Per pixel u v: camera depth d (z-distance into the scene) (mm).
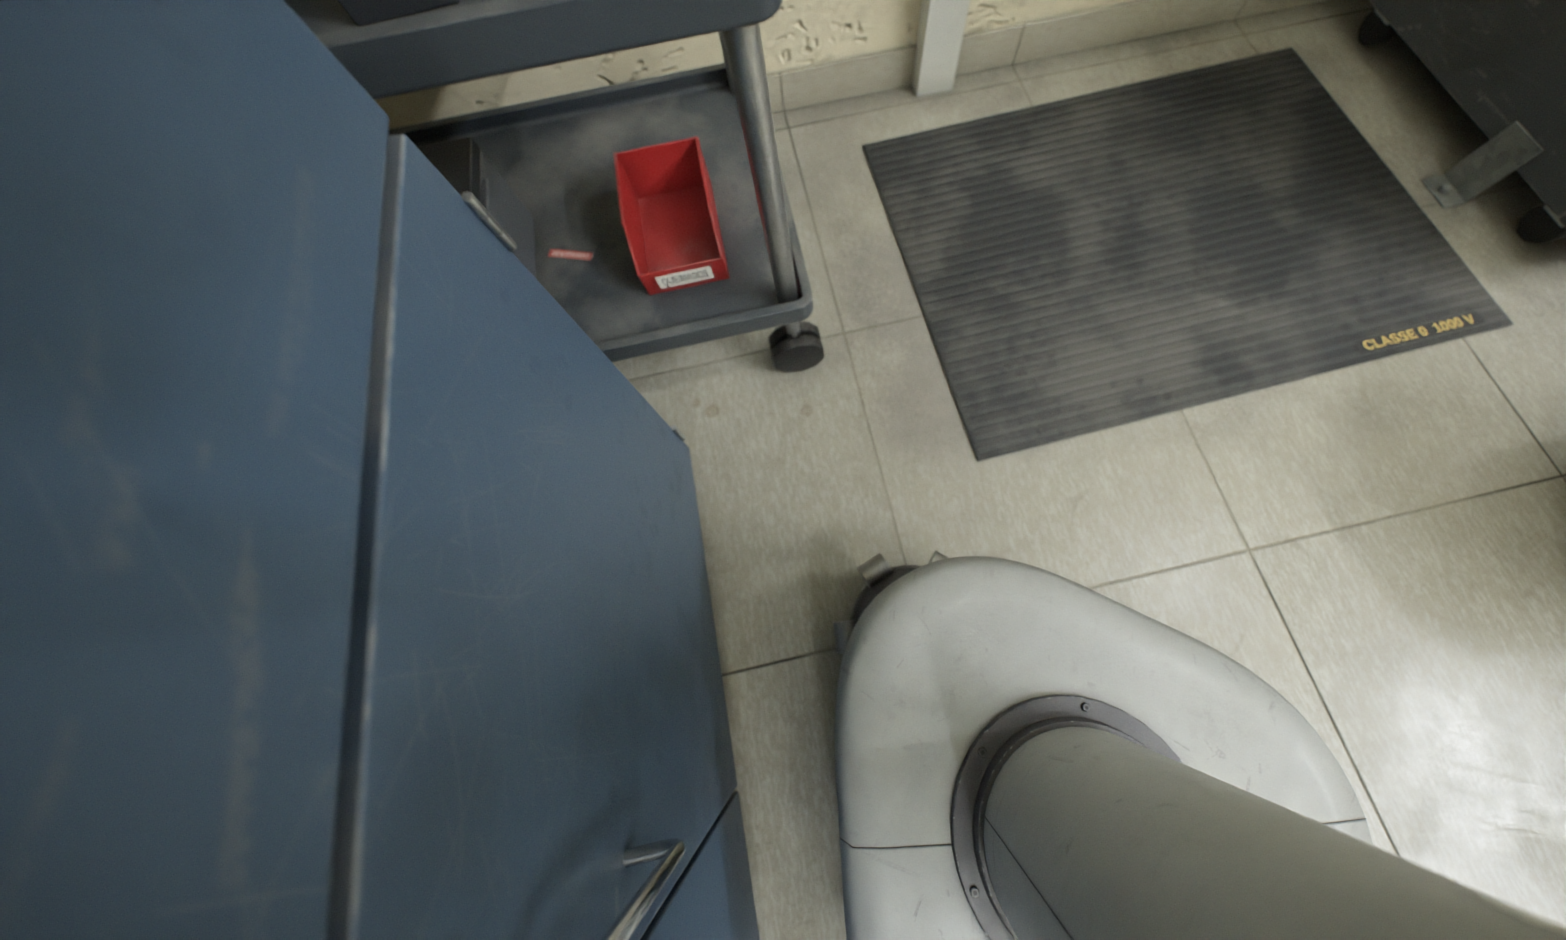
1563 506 678
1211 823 206
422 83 309
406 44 290
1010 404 750
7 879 88
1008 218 857
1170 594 663
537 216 701
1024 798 314
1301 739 384
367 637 165
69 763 97
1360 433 720
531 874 212
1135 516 697
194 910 110
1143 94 931
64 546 103
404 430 197
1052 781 303
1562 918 544
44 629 98
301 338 163
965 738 391
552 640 265
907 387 772
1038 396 752
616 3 293
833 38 868
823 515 715
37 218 109
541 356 321
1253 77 933
